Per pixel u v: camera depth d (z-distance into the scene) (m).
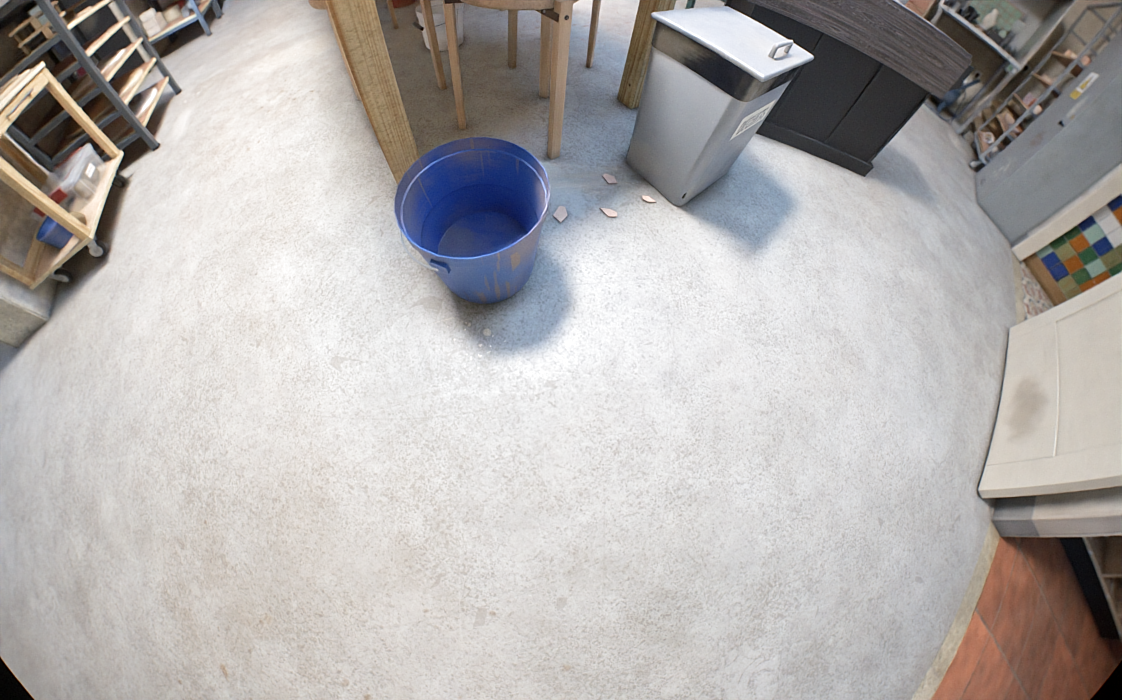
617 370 0.649
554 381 0.628
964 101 1.929
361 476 0.482
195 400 0.477
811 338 0.711
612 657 0.335
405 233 0.522
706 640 0.347
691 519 0.489
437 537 0.443
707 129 0.670
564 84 0.763
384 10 1.610
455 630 0.348
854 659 0.265
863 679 0.227
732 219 0.900
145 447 0.378
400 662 0.293
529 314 0.701
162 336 0.530
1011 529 0.303
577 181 0.921
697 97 0.644
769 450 0.563
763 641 0.333
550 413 0.593
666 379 0.644
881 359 0.681
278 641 0.257
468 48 1.323
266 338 0.592
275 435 0.487
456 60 0.800
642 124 0.829
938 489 0.463
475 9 1.609
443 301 0.697
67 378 0.367
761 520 0.481
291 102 1.068
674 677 0.306
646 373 0.649
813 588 0.385
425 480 0.498
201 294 0.614
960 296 0.825
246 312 0.615
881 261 0.875
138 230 0.678
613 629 0.368
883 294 0.802
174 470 0.379
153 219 0.710
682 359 0.670
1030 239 0.927
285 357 0.578
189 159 0.872
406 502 0.470
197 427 0.447
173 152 0.890
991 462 0.450
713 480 0.531
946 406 0.593
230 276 0.656
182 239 0.690
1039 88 1.201
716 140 0.673
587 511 0.495
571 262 0.779
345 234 0.764
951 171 1.372
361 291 0.687
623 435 0.578
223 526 0.355
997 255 1.002
